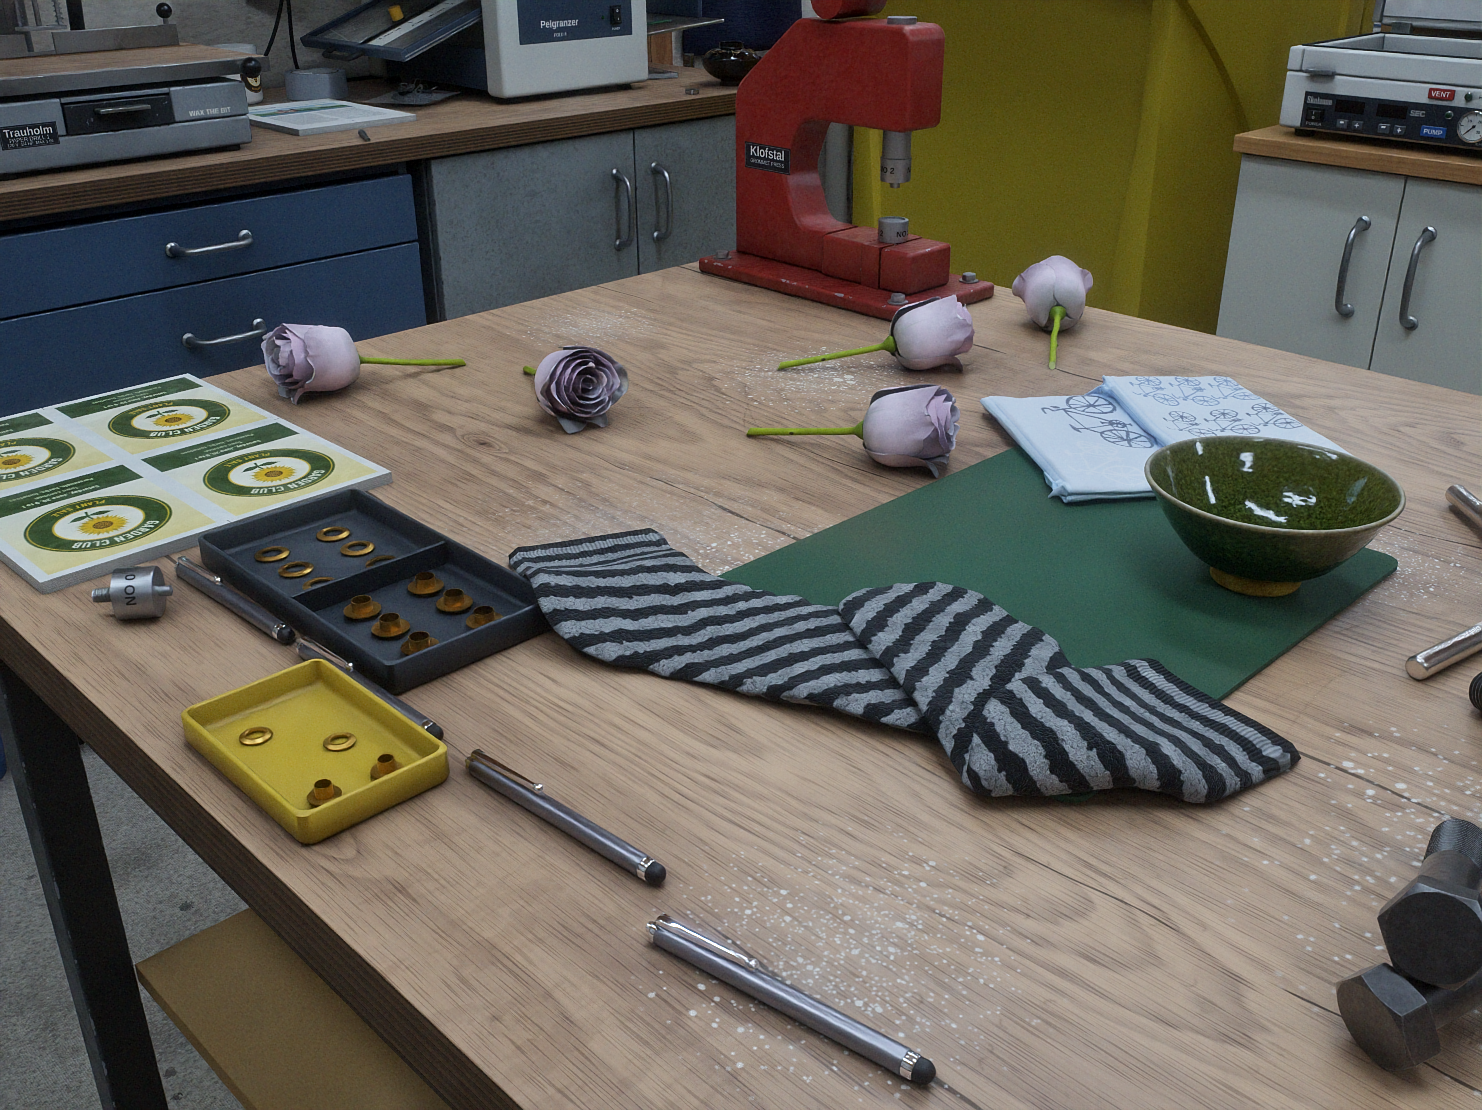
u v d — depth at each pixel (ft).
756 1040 1.515
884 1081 1.463
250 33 8.770
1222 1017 1.545
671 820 1.869
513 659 2.255
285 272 7.001
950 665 2.095
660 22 9.382
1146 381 3.294
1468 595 2.453
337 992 1.736
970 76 8.614
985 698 2.023
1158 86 7.507
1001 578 2.489
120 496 2.790
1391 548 2.625
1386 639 2.311
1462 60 6.162
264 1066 3.294
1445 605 2.419
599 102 8.320
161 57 6.786
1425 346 6.560
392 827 1.856
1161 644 2.274
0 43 6.708
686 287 4.305
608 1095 1.447
